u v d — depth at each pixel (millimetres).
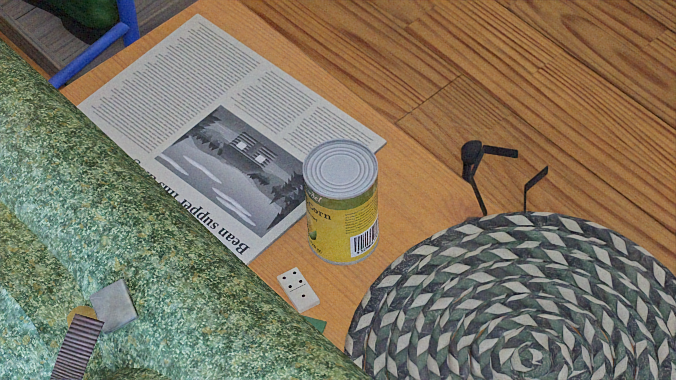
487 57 2469
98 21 2450
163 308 1133
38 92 1259
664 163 2336
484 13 2525
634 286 1652
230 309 1128
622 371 1591
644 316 1630
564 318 1634
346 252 1677
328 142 1649
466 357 1607
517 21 2512
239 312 1127
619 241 1684
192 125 1807
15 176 1206
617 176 2325
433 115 2404
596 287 1651
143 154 1784
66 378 1103
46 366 1141
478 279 1663
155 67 1861
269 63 1859
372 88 2439
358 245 1674
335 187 1616
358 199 1616
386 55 2478
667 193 2304
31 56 2486
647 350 1603
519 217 1706
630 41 2480
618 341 1611
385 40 2497
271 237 1711
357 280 1682
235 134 1797
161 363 1124
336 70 2463
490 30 2503
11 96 1245
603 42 2481
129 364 1141
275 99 1826
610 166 2336
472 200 1740
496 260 1680
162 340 1126
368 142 1785
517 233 1694
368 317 1638
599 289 1649
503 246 1686
